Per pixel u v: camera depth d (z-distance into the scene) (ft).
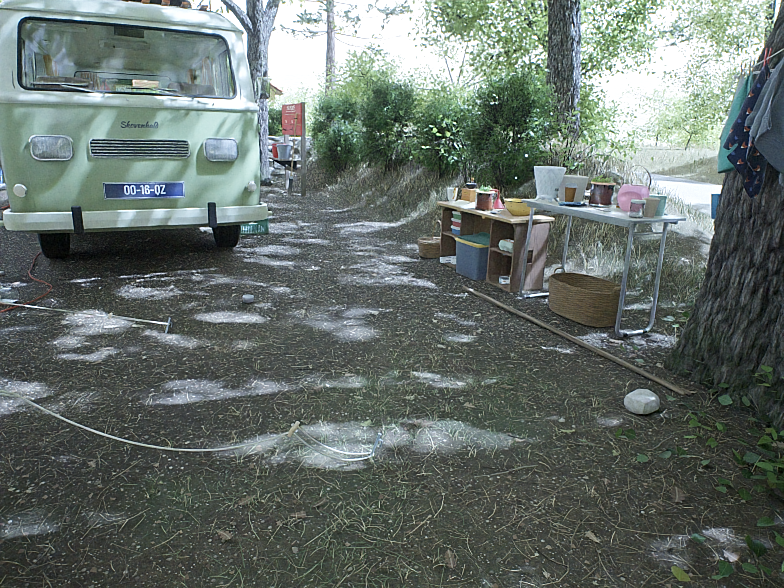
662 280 12.559
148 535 4.775
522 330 10.202
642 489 5.643
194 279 12.881
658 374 8.471
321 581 4.357
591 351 9.329
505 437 6.557
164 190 12.421
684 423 7.010
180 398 7.219
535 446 6.384
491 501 5.393
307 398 7.353
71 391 7.301
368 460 6.006
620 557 4.702
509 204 12.663
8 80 11.017
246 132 13.089
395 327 10.147
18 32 11.161
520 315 10.909
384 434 6.511
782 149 5.980
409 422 6.830
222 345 9.042
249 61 32.699
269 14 33.123
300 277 13.390
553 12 25.548
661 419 7.096
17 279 12.374
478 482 5.682
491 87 17.811
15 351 8.474
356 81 40.672
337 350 8.985
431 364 8.575
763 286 7.307
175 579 4.315
